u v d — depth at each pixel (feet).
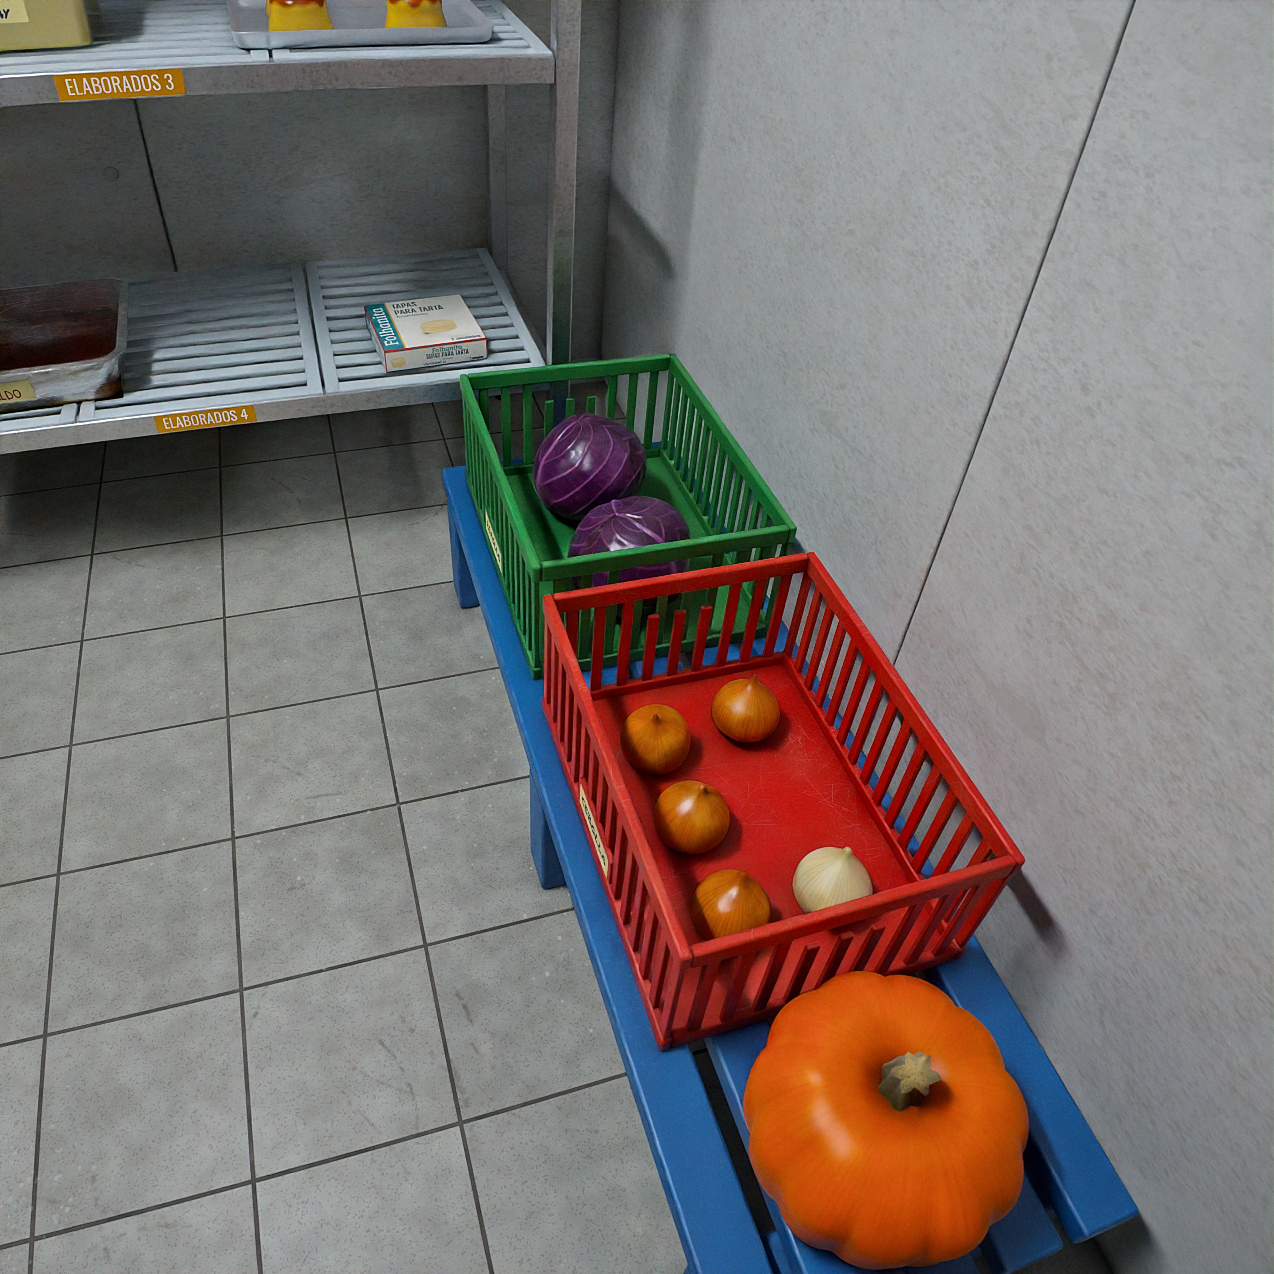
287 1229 2.778
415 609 4.729
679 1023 2.650
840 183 3.273
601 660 3.352
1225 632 2.102
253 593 4.728
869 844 3.123
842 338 3.451
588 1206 2.892
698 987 2.401
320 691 4.305
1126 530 2.333
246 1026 3.207
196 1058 3.115
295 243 5.294
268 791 3.900
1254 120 1.803
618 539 3.530
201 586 4.737
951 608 3.105
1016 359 2.601
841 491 3.659
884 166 3.011
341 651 4.490
